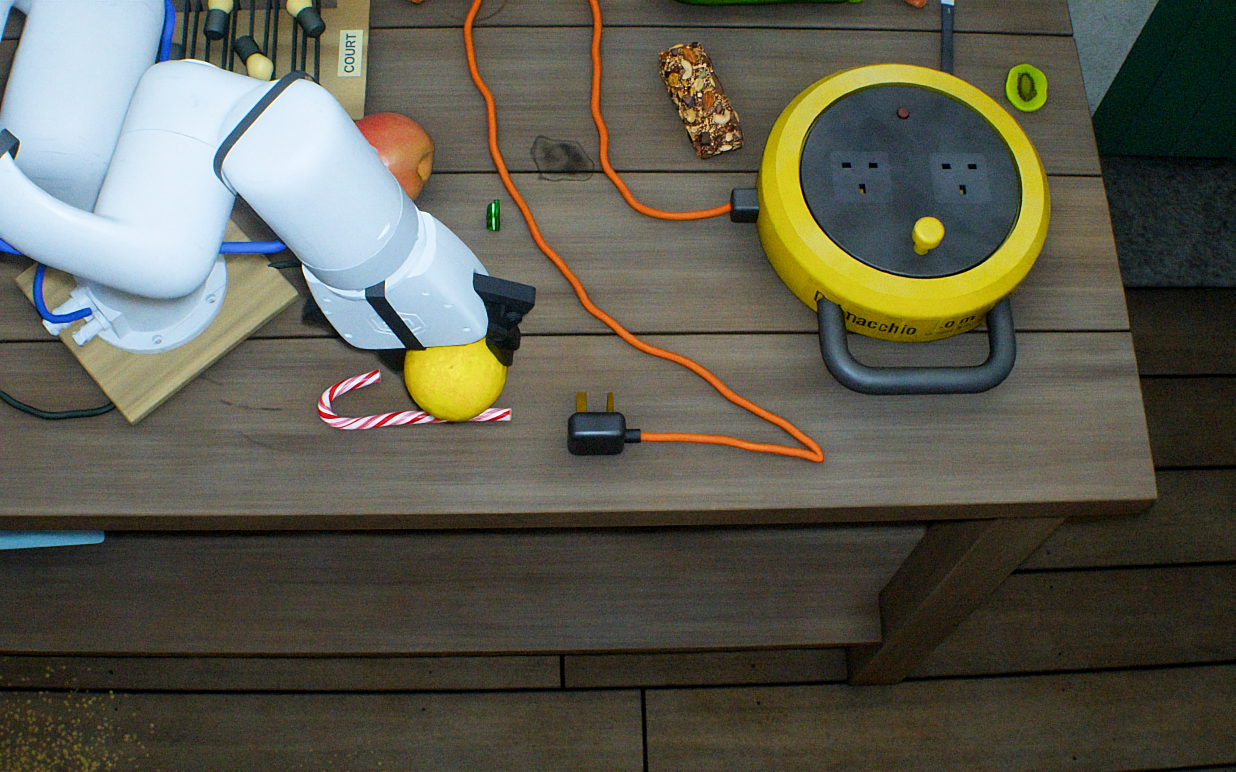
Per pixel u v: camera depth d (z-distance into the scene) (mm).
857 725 2042
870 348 1301
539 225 1329
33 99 980
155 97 869
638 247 1325
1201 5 2030
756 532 1904
